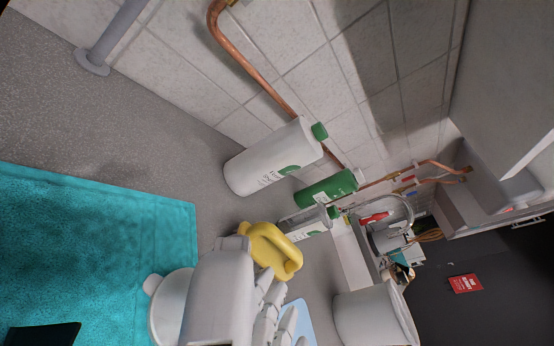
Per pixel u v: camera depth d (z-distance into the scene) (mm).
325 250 738
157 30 309
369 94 521
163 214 292
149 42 320
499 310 2575
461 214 1167
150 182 301
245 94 440
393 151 818
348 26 368
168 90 393
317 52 395
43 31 269
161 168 326
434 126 724
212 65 372
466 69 485
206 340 52
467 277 2760
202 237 336
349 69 444
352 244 1356
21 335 148
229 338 52
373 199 1095
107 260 220
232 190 445
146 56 336
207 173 408
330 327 545
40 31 266
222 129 512
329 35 372
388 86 514
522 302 2500
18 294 166
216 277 63
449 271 2895
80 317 188
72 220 211
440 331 2788
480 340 2590
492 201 837
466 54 461
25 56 241
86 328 188
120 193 258
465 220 1151
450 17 396
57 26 283
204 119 473
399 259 1819
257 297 155
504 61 374
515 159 478
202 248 327
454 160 1070
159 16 296
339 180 632
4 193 182
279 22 336
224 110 464
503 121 453
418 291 3009
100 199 238
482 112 507
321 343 482
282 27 344
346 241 1379
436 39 429
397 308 500
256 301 148
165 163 336
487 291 2666
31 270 177
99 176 251
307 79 442
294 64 406
